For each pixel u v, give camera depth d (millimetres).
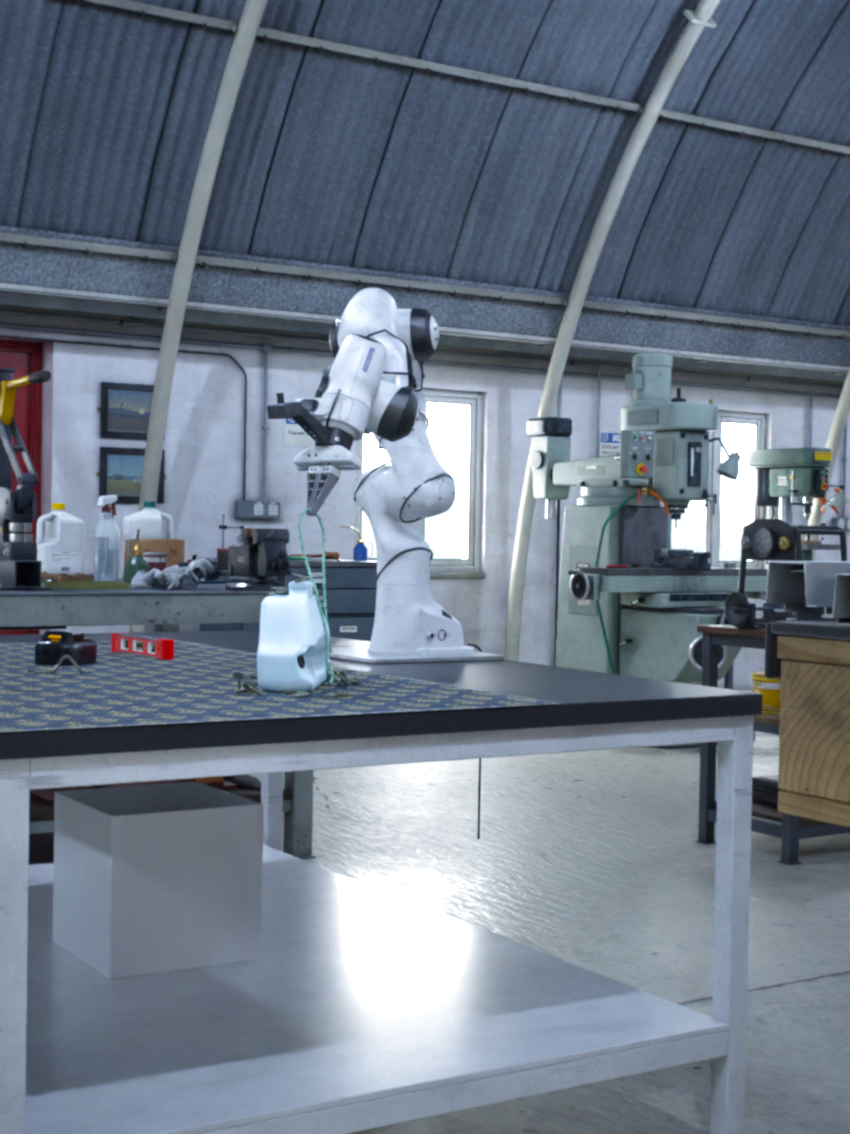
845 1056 3282
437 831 5674
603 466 8709
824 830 5292
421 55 8148
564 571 8798
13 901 2060
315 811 6034
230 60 7575
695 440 8255
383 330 3022
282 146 8135
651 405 8308
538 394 10117
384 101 8237
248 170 8134
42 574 5540
